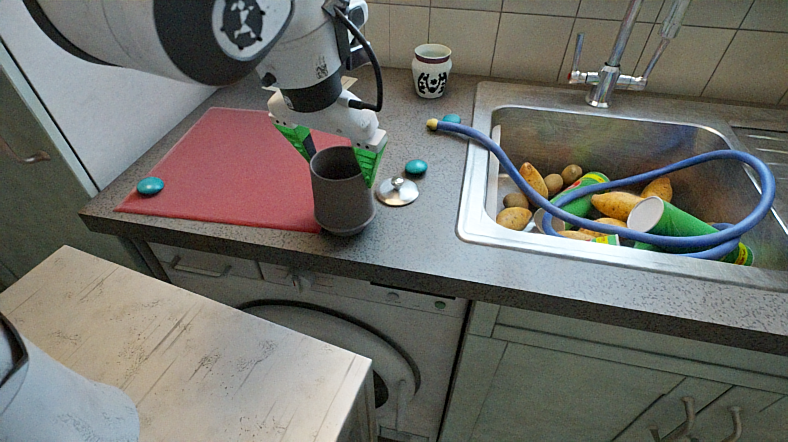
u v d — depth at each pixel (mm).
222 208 615
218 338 456
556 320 600
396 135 765
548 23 847
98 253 759
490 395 809
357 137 429
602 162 883
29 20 509
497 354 688
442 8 871
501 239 568
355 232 571
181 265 782
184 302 490
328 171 571
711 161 785
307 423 391
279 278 730
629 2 721
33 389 286
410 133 770
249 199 630
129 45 260
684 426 648
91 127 614
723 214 722
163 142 745
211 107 836
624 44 760
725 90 861
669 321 491
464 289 534
